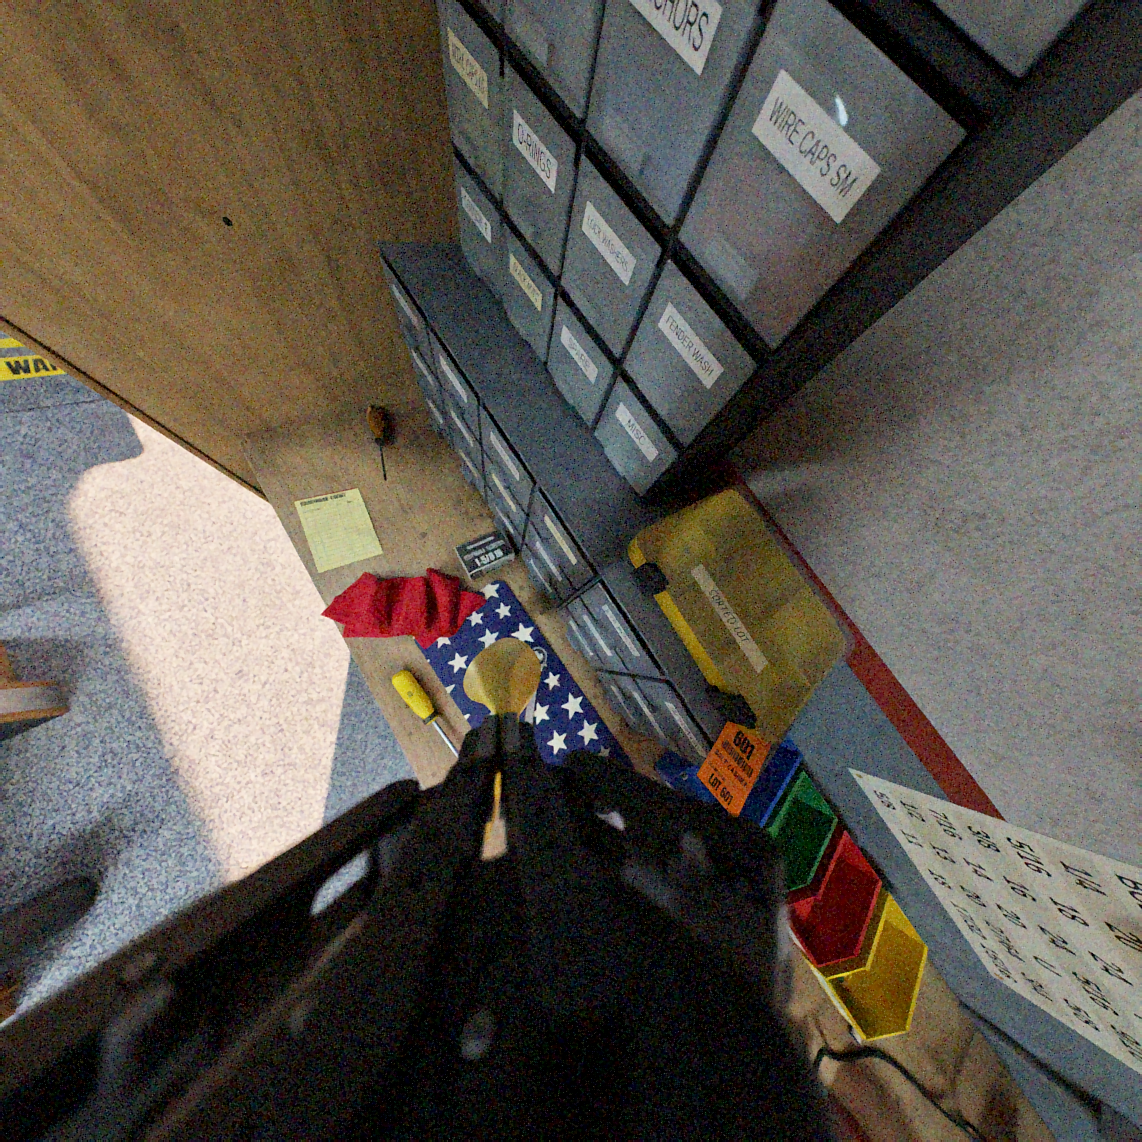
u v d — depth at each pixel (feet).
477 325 1.218
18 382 3.617
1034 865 1.116
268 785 3.160
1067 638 0.789
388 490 1.738
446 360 1.179
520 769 0.268
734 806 0.886
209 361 1.368
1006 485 0.748
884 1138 1.453
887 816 1.570
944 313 0.700
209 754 3.100
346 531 1.587
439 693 1.482
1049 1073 1.501
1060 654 0.812
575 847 0.167
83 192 0.900
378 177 1.192
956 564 0.891
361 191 1.198
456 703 1.483
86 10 0.723
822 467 1.046
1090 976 1.147
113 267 1.032
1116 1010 1.131
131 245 1.017
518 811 0.196
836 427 0.962
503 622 1.686
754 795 1.614
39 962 2.426
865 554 1.070
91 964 2.495
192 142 0.928
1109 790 0.863
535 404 1.175
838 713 1.505
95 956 2.513
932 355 0.743
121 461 3.678
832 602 1.251
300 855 0.180
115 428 3.770
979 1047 1.749
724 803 0.880
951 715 1.099
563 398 1.235
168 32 0.789
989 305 0.650
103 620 3.179
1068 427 0.645
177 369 1.332
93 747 2.876
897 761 1.369
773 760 1.740
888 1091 1.525
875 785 1.535
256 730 3.269
